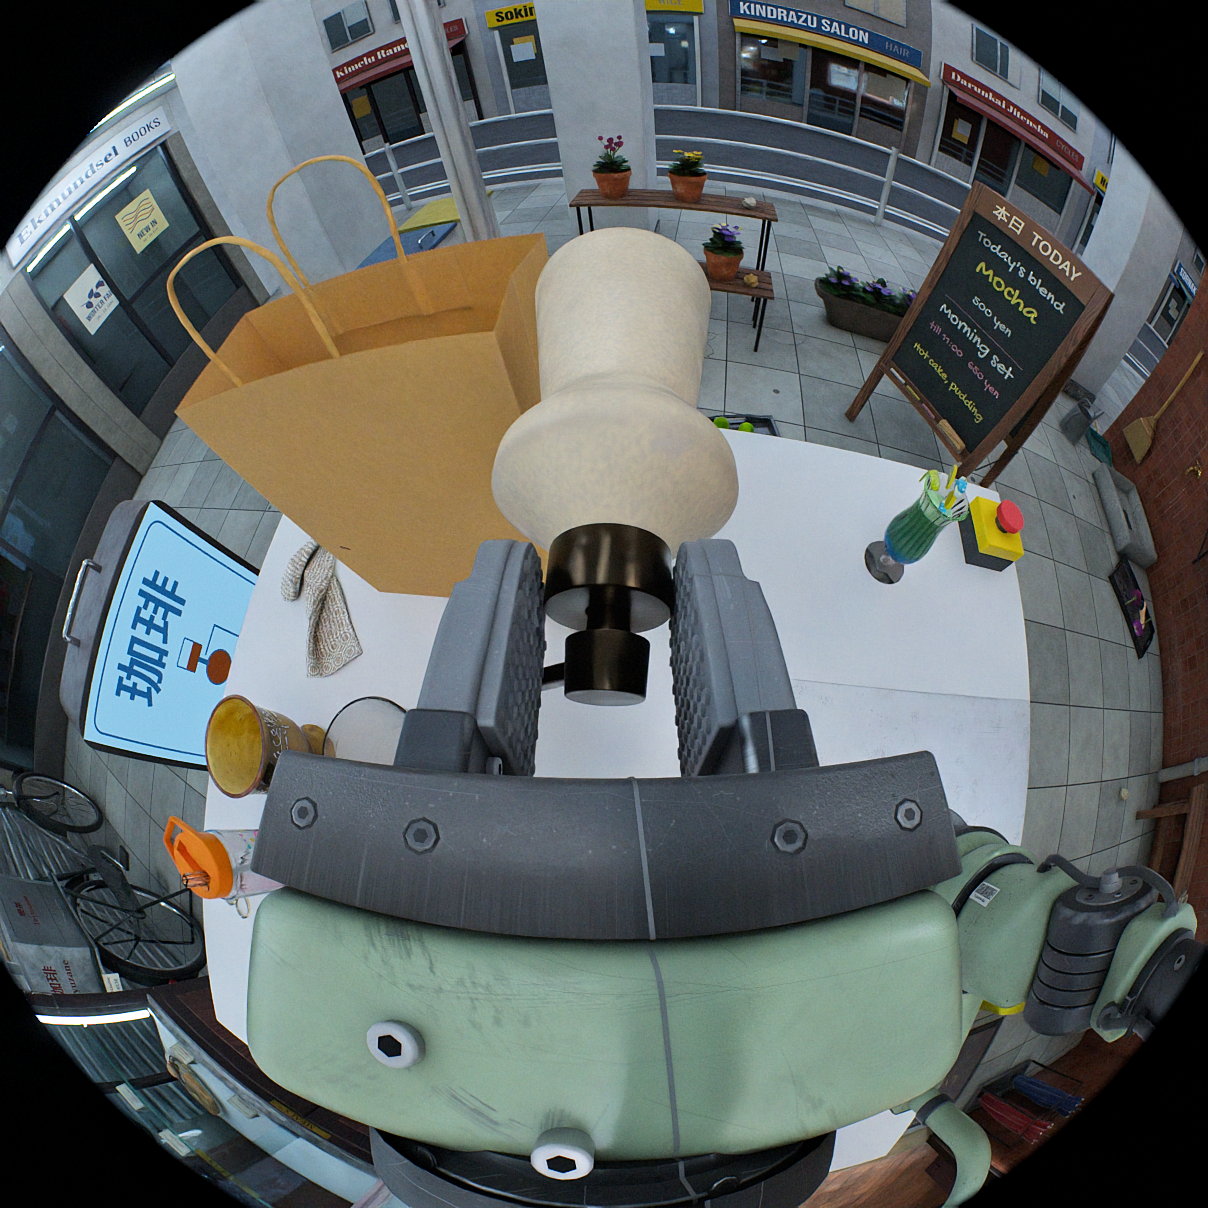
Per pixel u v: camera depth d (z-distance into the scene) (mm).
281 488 281
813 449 506
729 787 51
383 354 167
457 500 285
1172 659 842
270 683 461
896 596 434
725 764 70
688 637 92
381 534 344
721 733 67
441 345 164
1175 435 692
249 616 496
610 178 1183
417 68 115
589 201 1292
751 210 1214
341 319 243
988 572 431
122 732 451
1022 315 639
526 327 208
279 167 701
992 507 402
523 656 86
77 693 368
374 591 488
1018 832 312
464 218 257
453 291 230
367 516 316
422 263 206
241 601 764
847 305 1511
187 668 624
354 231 1181
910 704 384
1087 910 77
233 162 585
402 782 52
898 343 1108
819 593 444
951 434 1038
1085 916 75
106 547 462
